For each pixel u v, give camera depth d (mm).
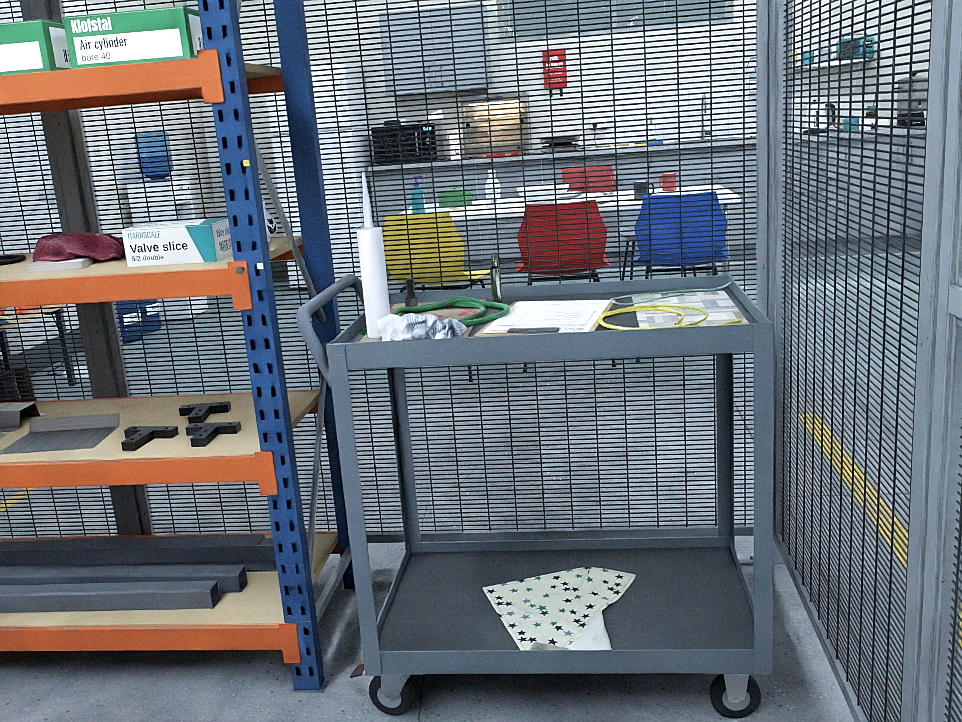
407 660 1897
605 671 1853
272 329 1886
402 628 2028
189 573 2242
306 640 2062
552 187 4954
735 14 7090
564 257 4434
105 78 1793
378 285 1843
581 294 2156
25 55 1849
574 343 1689
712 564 2202
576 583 2160
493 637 1965
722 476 2244
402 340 1726
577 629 1965
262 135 7729
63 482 2029
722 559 2222
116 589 2190
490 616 2049
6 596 2209
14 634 2145
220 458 1973
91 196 2461
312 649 2066
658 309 1917
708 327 1655
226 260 1982
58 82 1805
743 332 1650
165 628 2099
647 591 2103
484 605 2097
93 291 1908
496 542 2351
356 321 1942
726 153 6819
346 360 1744
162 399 2456
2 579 2309
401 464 2330
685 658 1826
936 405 1226
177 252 1981
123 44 1821
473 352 1715
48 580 2292
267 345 1934
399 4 7344
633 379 4289
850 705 1757
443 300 2206
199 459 1979
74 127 2419
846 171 6758
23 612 2220
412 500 2352
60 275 1950
